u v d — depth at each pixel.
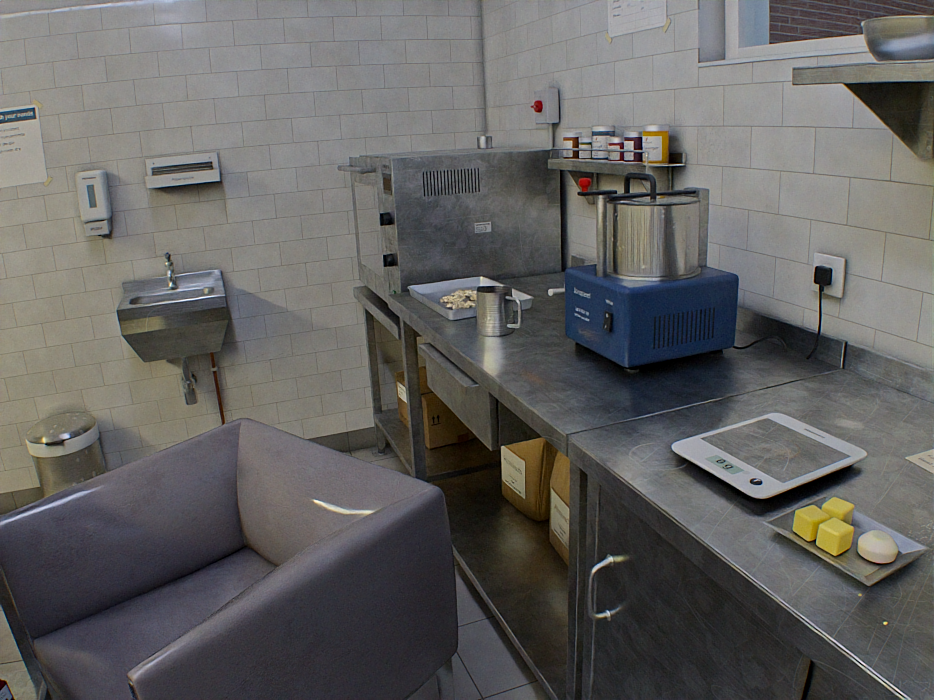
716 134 1.677
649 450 1.096
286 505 1.482
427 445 2.737
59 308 2.568
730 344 1.505
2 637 1.930
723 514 0.901
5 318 2.495
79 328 2.617
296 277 2.897
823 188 1.392
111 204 2.543
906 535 0.812
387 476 1.430
